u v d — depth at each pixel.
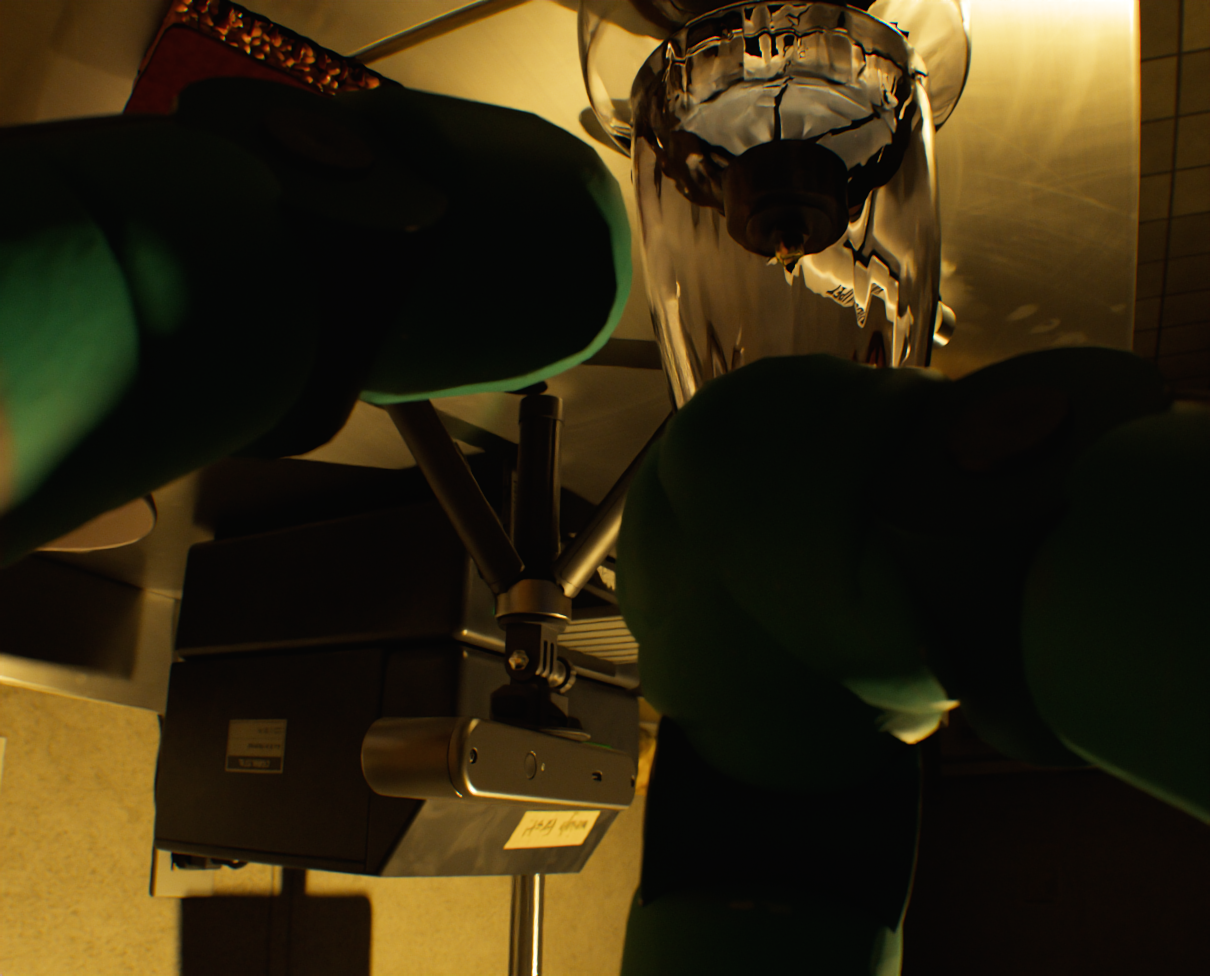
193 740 0.573
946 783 4.495
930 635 0.051
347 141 0.054
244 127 0.051
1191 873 3.889
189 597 0.612
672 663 0.061
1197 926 3.809
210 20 0.206
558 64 0.235
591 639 0.548
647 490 0.064
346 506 0.573
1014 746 0.052
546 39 0.227
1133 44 0.215
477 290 0.060
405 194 0.054
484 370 0.067
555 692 0.371
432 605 0.506
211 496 0.561
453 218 0.058
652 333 0.369
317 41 0.226
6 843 0.663
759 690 0.058
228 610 0.588
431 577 0.512
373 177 0.054
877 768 0.059
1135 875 3.995
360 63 0.235
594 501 0.555
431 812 0.484
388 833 0.480
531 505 0.392
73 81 0.234
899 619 0.051
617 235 0.070
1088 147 0.253
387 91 0.061
